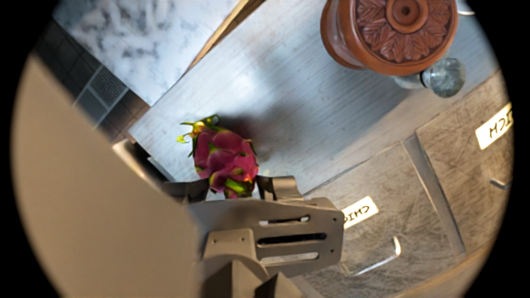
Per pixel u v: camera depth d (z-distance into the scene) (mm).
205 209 129
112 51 366
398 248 324
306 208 136
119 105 1152
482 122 259
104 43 362
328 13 223
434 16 147
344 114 282
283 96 279
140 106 1145
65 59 1070
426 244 348
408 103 268
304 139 300
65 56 1063
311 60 260
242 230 132
